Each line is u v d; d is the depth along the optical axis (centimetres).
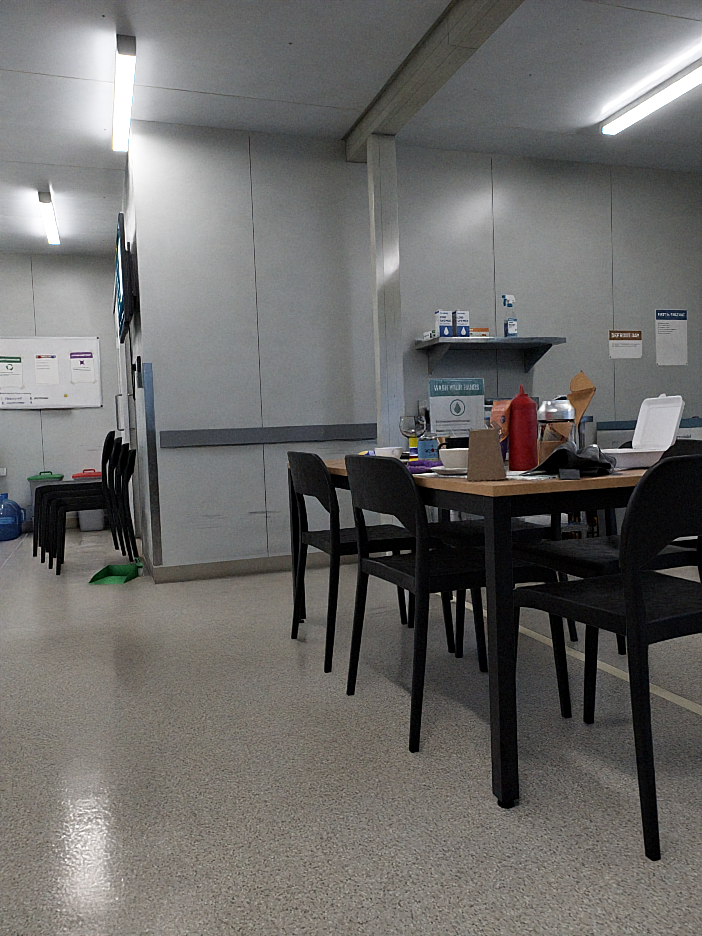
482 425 259.0
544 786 173.0
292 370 451.2
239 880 141.3
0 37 327.8
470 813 162.2
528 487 161.5
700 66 371.9
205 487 436.6
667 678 241.5
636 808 161.8
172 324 426.9
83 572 477.2
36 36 327.9
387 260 420.6
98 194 540.3
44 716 229.6
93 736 212.5
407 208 471.9
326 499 260.6
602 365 525.1
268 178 442.0
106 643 308.8
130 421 631.0
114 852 152.6
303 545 300.7
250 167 438.2
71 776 187.8
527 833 153.5
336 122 430.5
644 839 144.0
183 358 429.7
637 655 145.4
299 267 450.2
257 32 331.1
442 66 341.5
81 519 687.5
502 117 432.8
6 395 698.8
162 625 334.6
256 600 377.2
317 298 454.7
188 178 426.8
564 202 509.7
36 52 341.3
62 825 164.2
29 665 282.7
